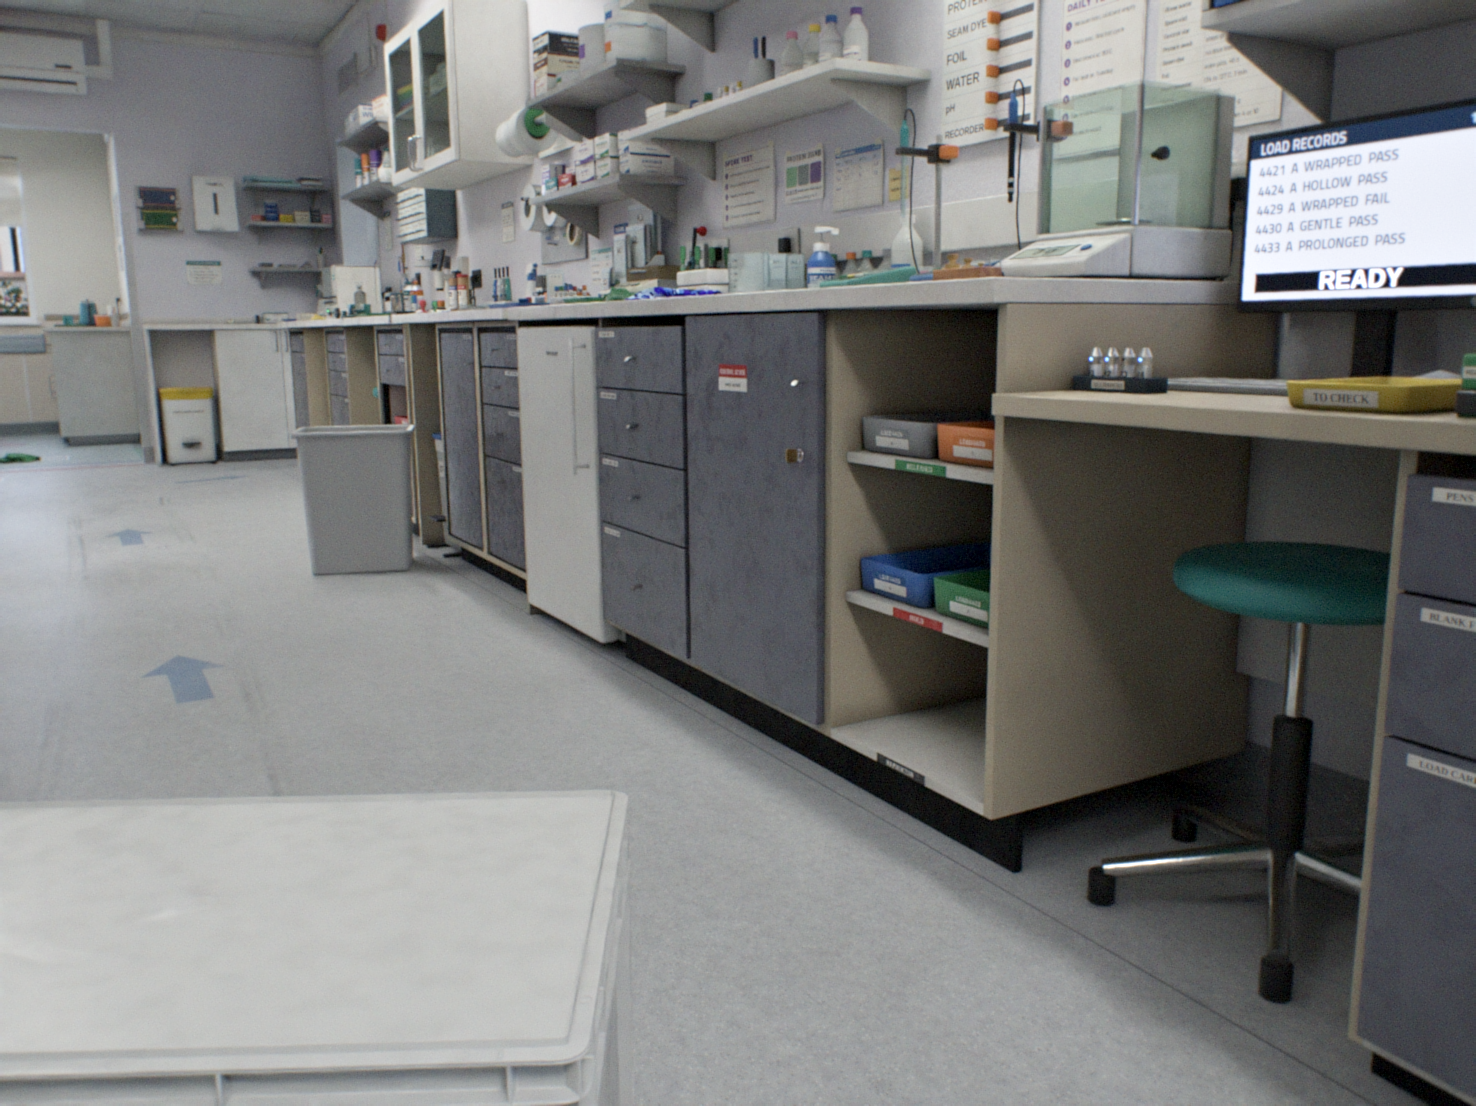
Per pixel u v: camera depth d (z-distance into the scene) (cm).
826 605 213.3
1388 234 162.4
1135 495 184.4
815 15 301.7
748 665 236.6
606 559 294.6
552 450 322.4
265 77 784.7
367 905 85.5
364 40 696.4
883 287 185.8
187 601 376.2
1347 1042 139.7
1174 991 150.7
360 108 644.6
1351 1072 134.0
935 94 264.8
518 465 363.4
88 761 235.3
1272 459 193.0
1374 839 123.4
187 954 79.0
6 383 1008.5
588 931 81.1
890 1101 129.6
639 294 276.9
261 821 100.5
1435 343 174.4
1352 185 166.2
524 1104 67.7
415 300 579.0
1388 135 161.1
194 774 227.8
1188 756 200.3
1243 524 198.4
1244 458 195.9
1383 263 163.4
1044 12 234.5
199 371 791.4
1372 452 178.1
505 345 362.5
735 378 230.0
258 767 231.3
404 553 420.6
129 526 525.4
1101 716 188.1
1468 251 153.5
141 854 94.2
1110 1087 131.7
